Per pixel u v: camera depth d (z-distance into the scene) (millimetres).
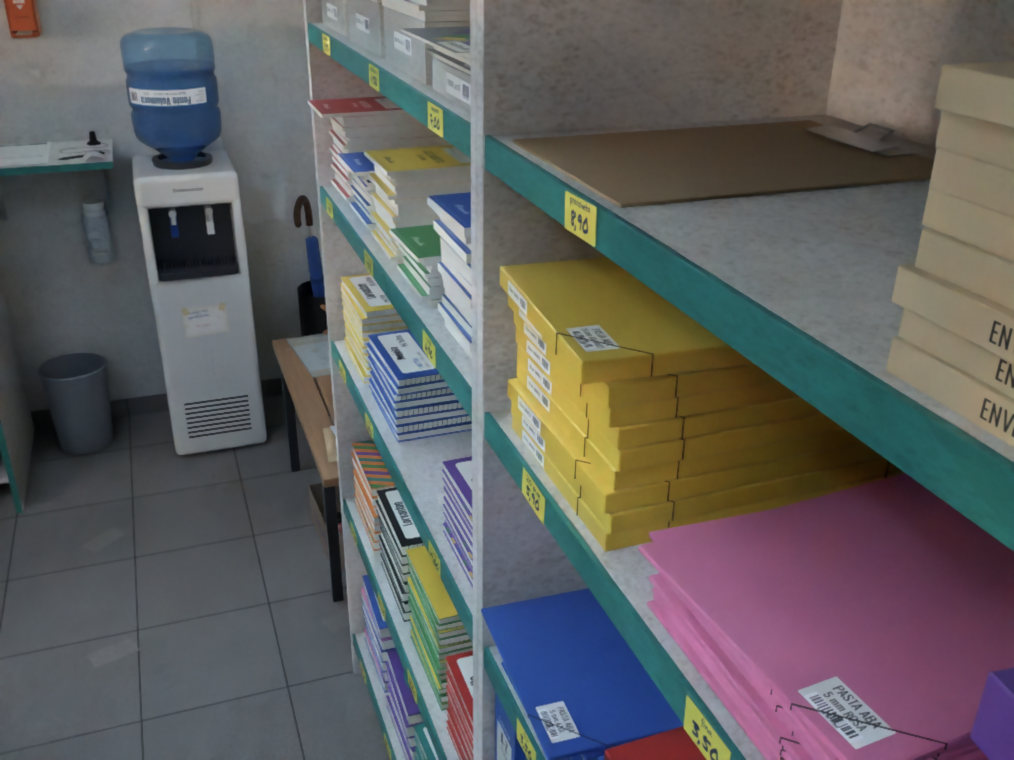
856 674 604
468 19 1185
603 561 837
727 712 682
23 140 3175
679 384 800
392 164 1464
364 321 1832
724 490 866
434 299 1347
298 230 3610
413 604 1761
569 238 1024
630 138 930
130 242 3423
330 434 2633
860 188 788
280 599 2727
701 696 696
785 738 609
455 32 1105
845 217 714
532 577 1203
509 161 891
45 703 2364
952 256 430
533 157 868
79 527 3024
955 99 404
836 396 493
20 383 3415
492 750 1307
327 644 2565
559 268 966
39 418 3563
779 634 637
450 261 1218
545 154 866
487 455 1104
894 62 960
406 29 1124
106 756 2221
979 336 414
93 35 3119
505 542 1165
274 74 3355
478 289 1027
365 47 1483
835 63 1041
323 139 1883
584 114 972
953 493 426
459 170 1462
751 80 1020
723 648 678
